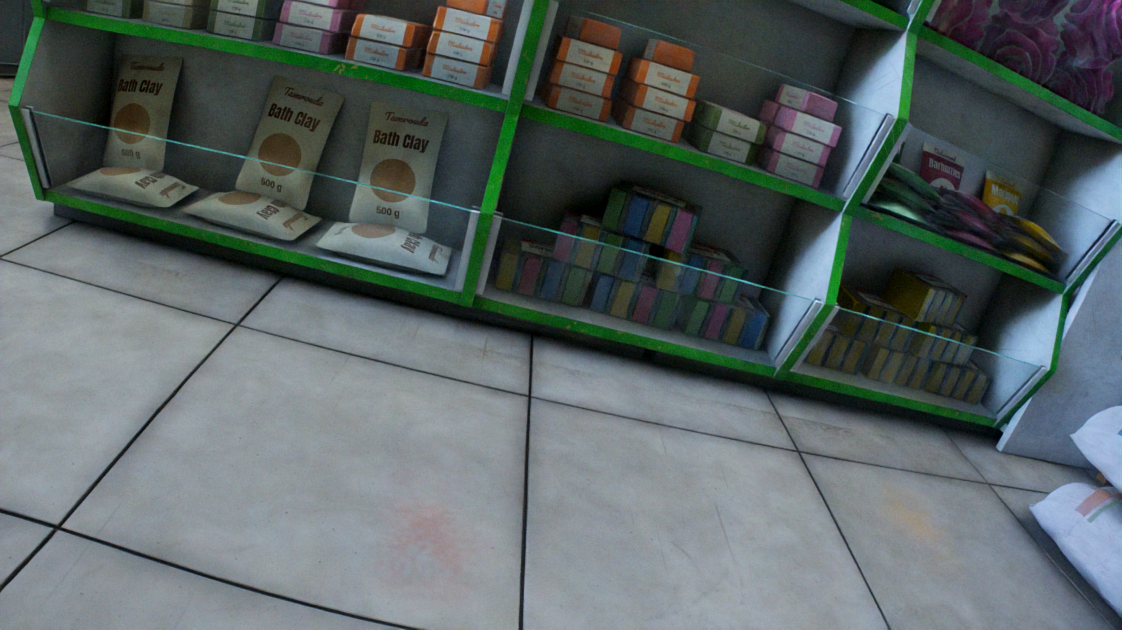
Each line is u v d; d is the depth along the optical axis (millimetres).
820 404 1078
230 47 809
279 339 805
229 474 566
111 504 480
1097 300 968
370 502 597
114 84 978
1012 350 1103
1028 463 1080
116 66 966
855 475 886
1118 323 989
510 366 915
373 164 1003
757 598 610
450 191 1085
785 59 1010
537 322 989
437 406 777
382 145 1002
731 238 1132
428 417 751
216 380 687
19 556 403
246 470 579
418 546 564
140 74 946
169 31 793
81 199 882
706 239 1131
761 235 1131
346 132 1038
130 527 467
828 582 655
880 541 747
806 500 797
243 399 674
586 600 558
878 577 679
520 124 1044
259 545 504
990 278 1177
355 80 1005
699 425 906
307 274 978
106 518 465
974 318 1212
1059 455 1107
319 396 724
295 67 990
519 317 985
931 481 923
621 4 972
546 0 757
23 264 761
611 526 663
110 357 655
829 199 924
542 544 612
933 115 1047
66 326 675
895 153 861
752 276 1161
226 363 722
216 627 417
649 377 1001
